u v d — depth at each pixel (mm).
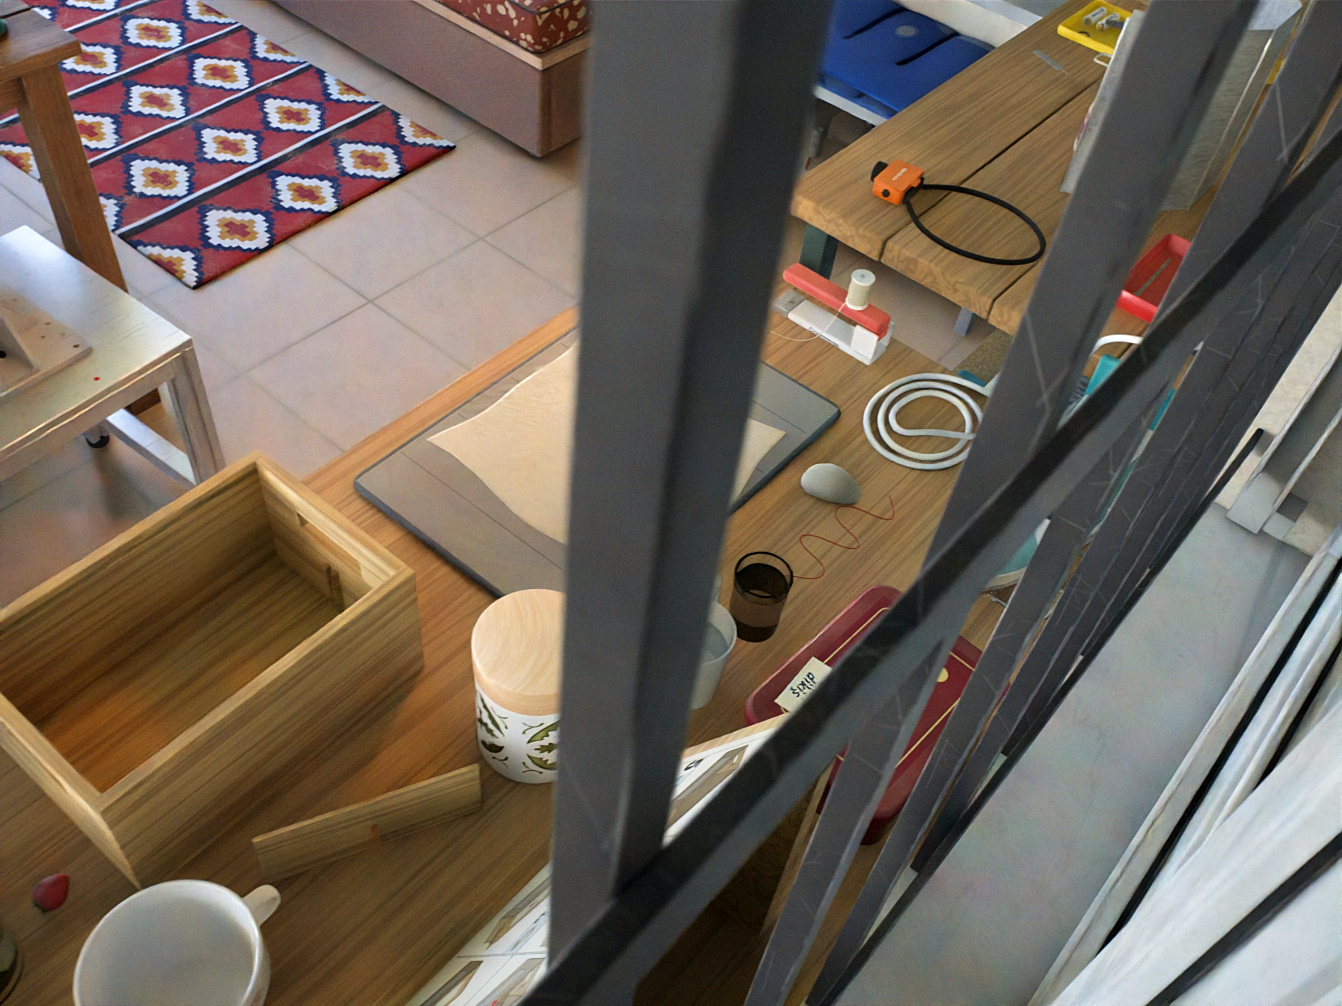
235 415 2362
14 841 944
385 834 959
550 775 1009
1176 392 476
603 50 80
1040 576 412
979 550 213
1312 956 314
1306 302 666
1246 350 576
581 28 2797
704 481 108
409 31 3000
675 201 83
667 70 77
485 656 929
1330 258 645
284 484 1027
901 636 199
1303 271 538
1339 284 768
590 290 95
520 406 1298
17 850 940
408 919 931
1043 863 821
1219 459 893
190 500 1006
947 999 754
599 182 87
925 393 1373
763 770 180
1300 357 945
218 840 959
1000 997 758
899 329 2713
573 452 109
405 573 976
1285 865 362
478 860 967
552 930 191
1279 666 865
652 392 96
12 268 1878
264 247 2697
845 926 646
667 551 110
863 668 194
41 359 1739
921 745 1001
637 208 86
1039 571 411
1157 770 877
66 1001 870
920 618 202
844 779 337
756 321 97
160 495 2214
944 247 1431
